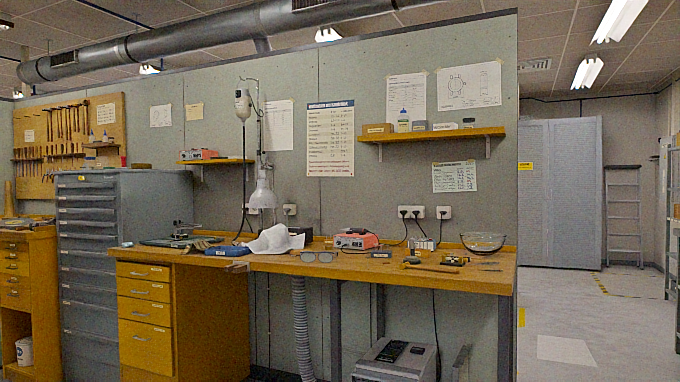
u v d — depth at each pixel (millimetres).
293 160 2378
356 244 1967
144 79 2881
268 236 2045
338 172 2253
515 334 1897
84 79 4756
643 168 5673
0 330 2781
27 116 3434
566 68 4557
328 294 2314
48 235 2485
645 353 2854
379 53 2127
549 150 5599
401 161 2100
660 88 5392
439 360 2006
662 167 4831
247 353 2488
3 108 3528
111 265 2297
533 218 5724
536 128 5664
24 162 3507
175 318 1980
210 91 2626
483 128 1795
